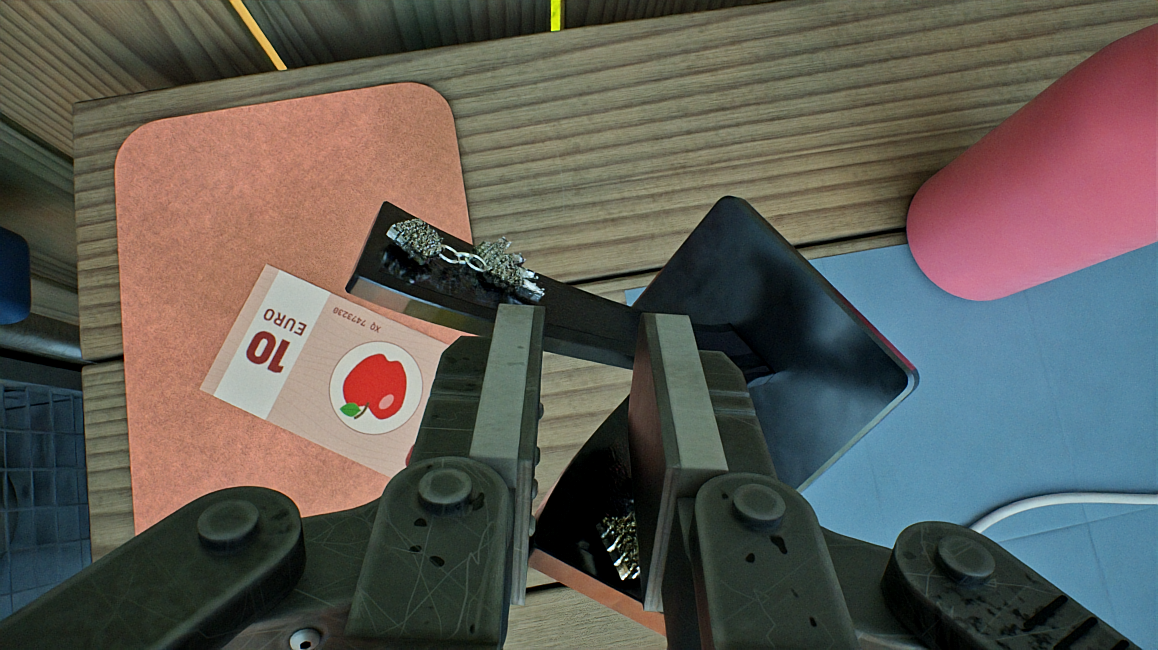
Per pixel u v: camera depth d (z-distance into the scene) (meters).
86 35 0.397
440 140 0.395
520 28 0.470
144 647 0.056
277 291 0.374
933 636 0.067
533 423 0.086
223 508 0.068
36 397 1.156
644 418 0.102
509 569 0.078
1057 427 0.379
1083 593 0.363
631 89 0.408
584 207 0.393
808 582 0.067
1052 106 0.275
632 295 0.384
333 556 0.072
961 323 0.388
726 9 0.420
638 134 0.403
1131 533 0.370
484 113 0.402
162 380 0.364
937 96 0.415
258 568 0.064
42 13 0.373
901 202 0.401
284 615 0.066
